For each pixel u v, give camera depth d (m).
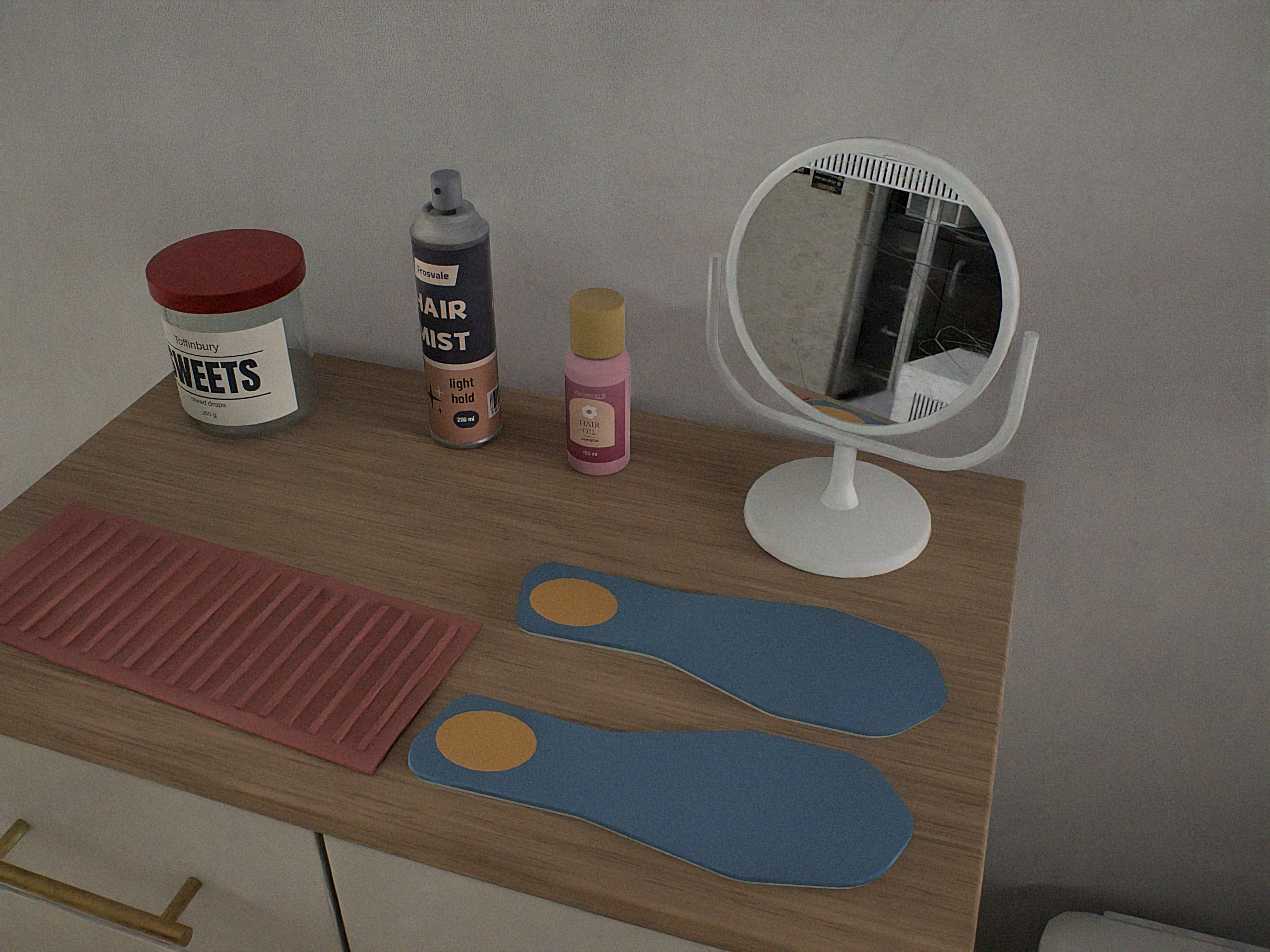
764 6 0.703
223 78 0.844
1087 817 0.978
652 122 0.765
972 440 0.820
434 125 0.814
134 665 0.651
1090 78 0.669
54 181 0.944
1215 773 0.912
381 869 0.594
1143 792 0.945
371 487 0.792
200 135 0.877
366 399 0.881
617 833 0.566
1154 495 0.799
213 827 0.623
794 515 0.750
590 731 0.612
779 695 0.634
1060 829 0.995
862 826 0.565
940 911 0.534
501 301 0.876
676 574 0.723
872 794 0.580
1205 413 0.756
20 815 0.687
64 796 0.657
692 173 0.776
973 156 0.714
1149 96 0.664
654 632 0.673
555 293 0.858
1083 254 0.725
